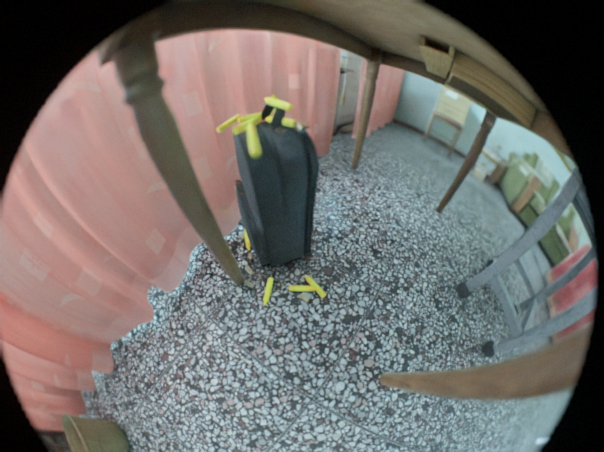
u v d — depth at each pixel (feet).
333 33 0.545
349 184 2.742
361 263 2.003
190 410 1.257
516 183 2.323
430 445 0.956
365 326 1.664
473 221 2.484
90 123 0.317
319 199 2.534
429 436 1.020
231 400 1.344
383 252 2.076
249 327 1.682
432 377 0.734
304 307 1.773
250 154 0.919
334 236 2.191
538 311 1.395
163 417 1.173
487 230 2.398
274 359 1.539
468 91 0.552
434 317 1.659
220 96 1.102
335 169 2.979
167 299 1.814
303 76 1.306
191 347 1.569
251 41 0.598
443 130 4.349
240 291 1.862
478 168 3.478
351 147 3.558
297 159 0.996
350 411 1.285
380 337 1.603
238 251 2.105
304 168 1.039
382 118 4.315
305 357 1.545
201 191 0.876
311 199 1.307
